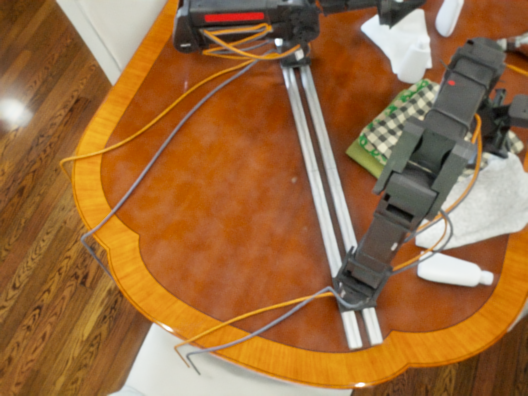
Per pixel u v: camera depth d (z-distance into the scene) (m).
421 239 1.072
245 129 1.211
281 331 1.012
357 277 0.924
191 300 1.039
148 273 1.063
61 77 2.226
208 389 1.223
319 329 1.013
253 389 1.222
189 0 1.131
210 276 1.060
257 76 1.277
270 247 1.086
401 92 1.239
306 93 1.245
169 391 1.222
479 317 1.022
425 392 1.679
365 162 1.153
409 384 1.689
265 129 1.211
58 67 2.249
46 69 2.245
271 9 1.113
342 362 0.987
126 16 1.324
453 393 1.677
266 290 1.047
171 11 1.369
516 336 1.754
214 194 1.139
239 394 1.217
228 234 1.099
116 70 1.365
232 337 1.007
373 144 1.149
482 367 1.711
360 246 0.854
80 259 1.875
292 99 1.222
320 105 1.240
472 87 0.728
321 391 1.221
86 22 1.238
